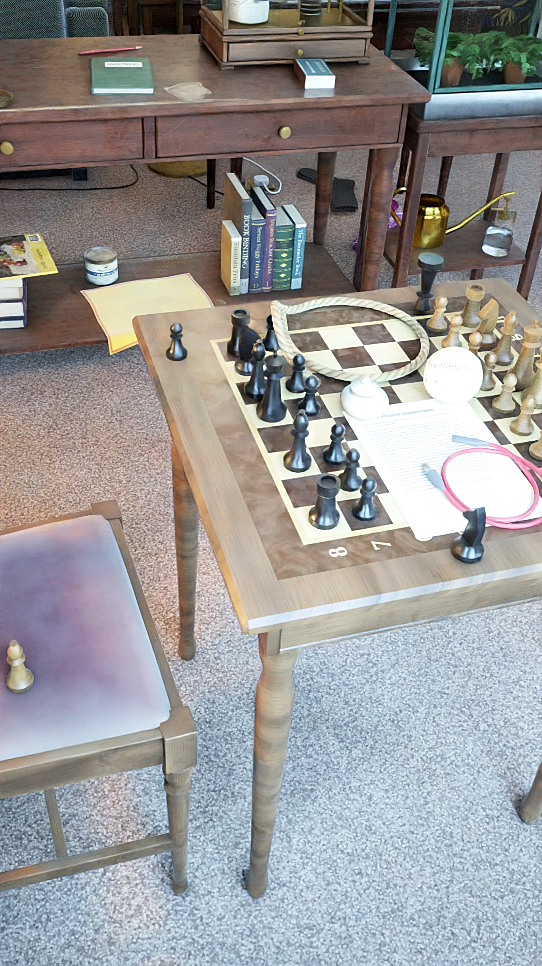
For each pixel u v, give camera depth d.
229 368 1.243
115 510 1.429
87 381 2.429
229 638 1.804
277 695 1.080
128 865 1.451
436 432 1.159
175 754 1.152
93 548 1.347
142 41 2.224
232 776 1.578
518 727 1.685
